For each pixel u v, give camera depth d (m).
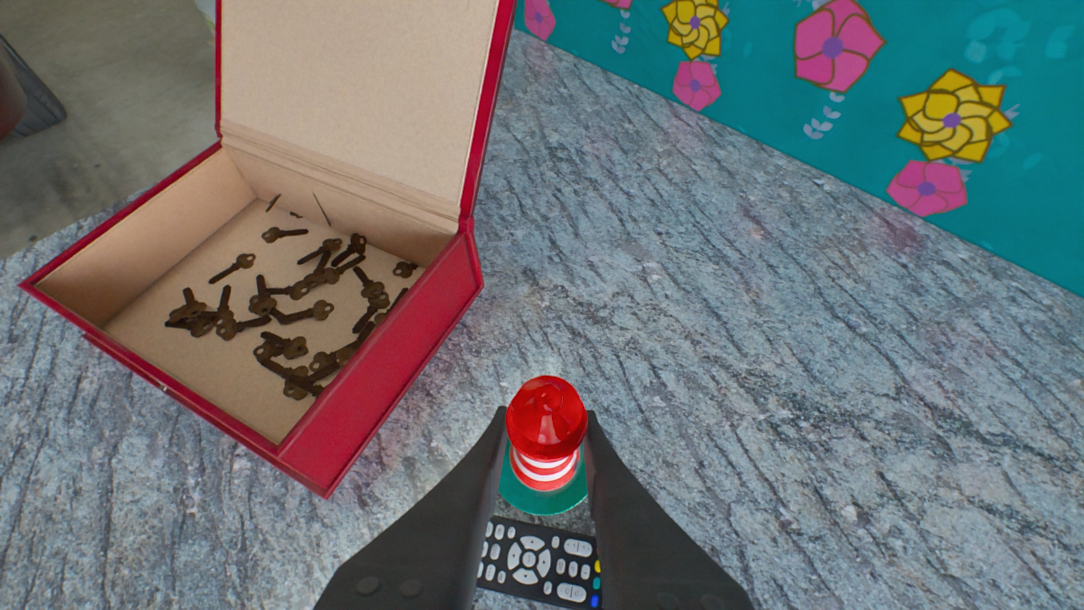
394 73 0.405
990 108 0.432
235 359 0.448
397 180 0.433
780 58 0.539
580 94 0.698
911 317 0.460
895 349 0.441
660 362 0.441
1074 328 0.447
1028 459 0.379
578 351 0.451
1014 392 0.412
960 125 0.456
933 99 0.459
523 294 0.491
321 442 0.349
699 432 0.402
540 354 0.450
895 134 0.502
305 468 0.343
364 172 0.446
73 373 0.454
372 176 0.444
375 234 0.500
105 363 0.460
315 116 0.452
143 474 0.396
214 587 0.346
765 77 0.565
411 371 0.431
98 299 0.464
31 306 0.504
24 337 0.480
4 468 0.402
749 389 0.423
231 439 0.411
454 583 0.098
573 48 0.753
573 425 0.158
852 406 0.411
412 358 0.424
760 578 0.339
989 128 0.441
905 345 0.443
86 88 2.316
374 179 0.443
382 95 0.416
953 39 0.422
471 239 0.433
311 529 0.367
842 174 0.569
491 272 0.510
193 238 0.527
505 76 0.733
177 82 2.312
